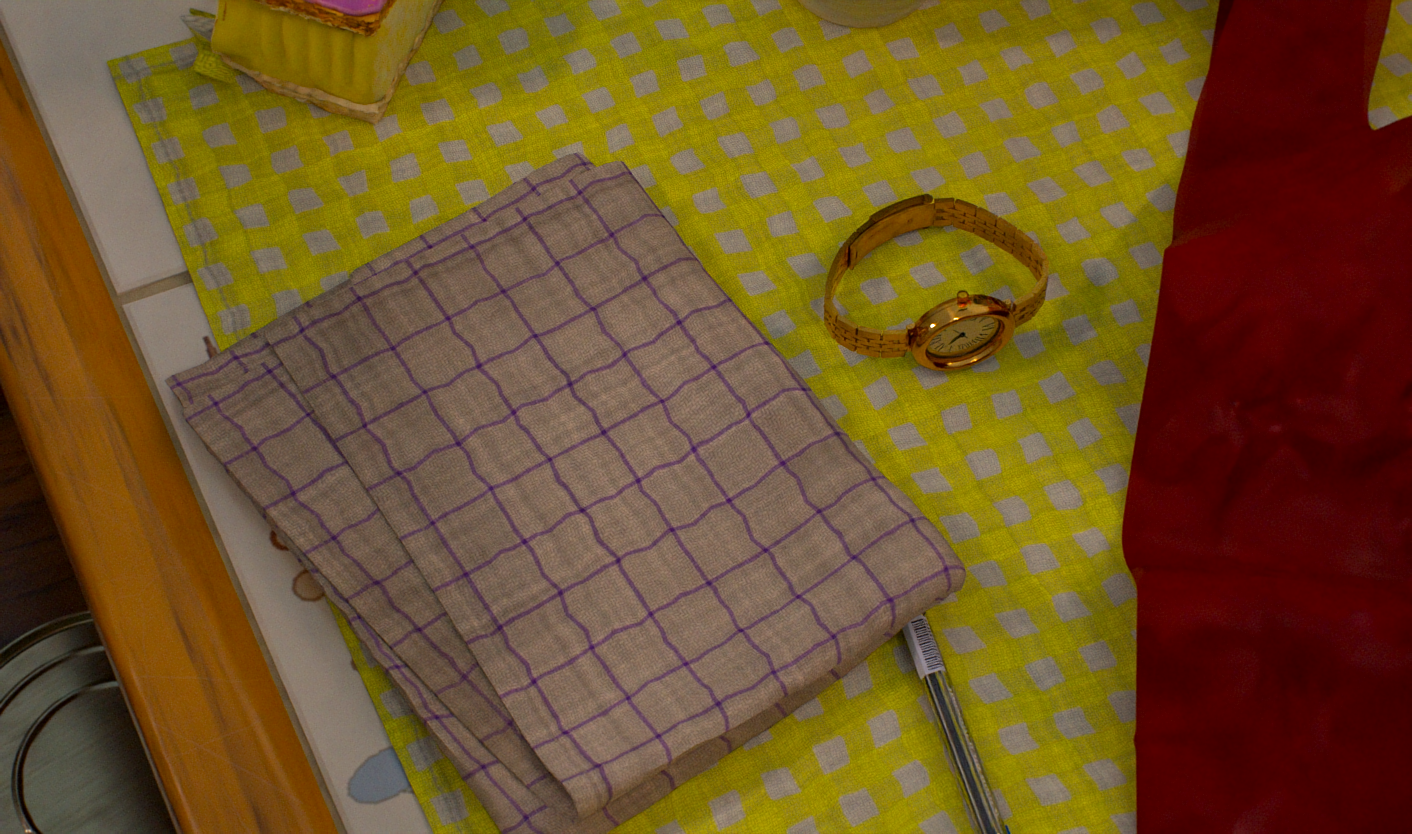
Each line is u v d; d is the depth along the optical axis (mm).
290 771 715
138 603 738
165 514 753
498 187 815
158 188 808
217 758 716
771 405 762
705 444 760
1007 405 785
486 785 704
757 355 772
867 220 816
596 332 779
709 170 822
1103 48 855
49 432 764
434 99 830
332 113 825
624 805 707
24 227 799
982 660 742
